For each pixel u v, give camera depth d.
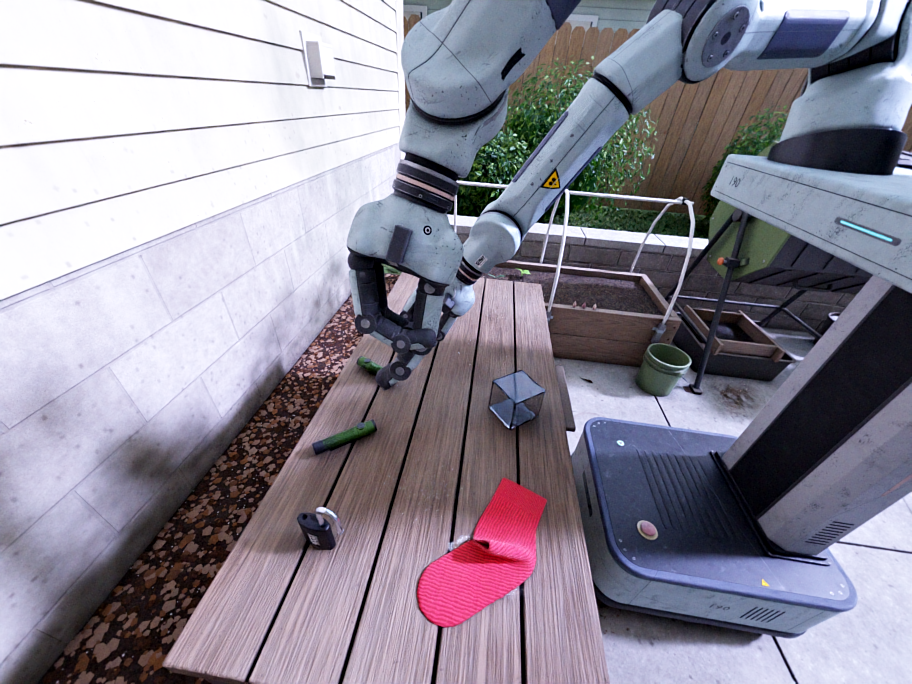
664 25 0.426
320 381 1.592
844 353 0.715
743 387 1.741
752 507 0.892
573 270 2.083
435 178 0.302
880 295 0.663
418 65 0.270
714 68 0.453
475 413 0.745
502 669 0.414
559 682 0.407
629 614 0.933
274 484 0.587
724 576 0.780
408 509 0.565
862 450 0.660
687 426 1.503
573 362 1.826
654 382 1.615
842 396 0.708
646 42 0.431
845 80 0.565
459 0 0.255
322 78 1.502
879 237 0.406
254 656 0.412
